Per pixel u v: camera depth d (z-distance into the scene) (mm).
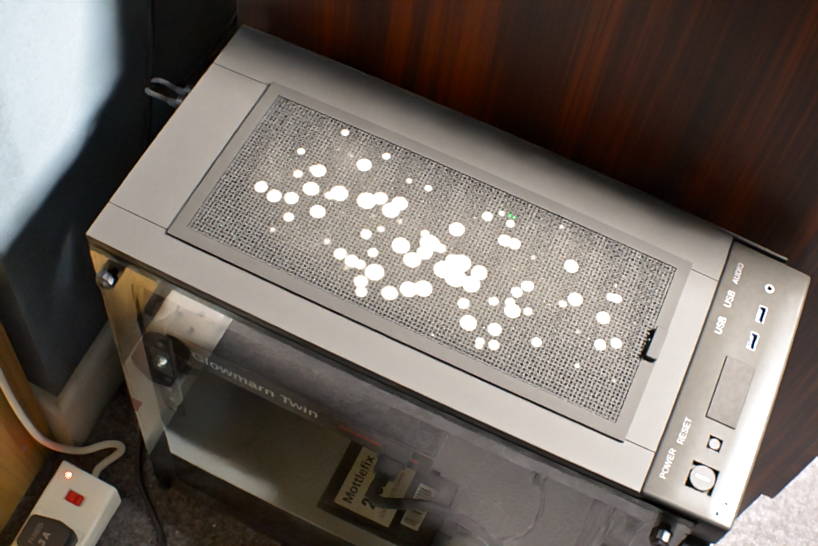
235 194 736
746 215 772
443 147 770
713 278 738
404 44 791
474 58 772
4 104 741
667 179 781
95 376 1077
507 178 762
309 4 800
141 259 705
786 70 654
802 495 1160
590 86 743
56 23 760
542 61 745
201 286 699
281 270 708
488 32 745
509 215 748
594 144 787
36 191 841
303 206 734
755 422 686
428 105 788
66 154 863
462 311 705
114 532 1073
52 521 1012
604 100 748
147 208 724
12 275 858
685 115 724
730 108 701
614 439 672
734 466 670
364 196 740
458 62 782
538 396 680
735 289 735
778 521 1142
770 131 700
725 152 734
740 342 715
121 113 928
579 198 760
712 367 703
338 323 695
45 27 748
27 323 919
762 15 630
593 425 673
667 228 754
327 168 751
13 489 1048
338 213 737
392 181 750
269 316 693
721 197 770
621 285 728
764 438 988
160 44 941
